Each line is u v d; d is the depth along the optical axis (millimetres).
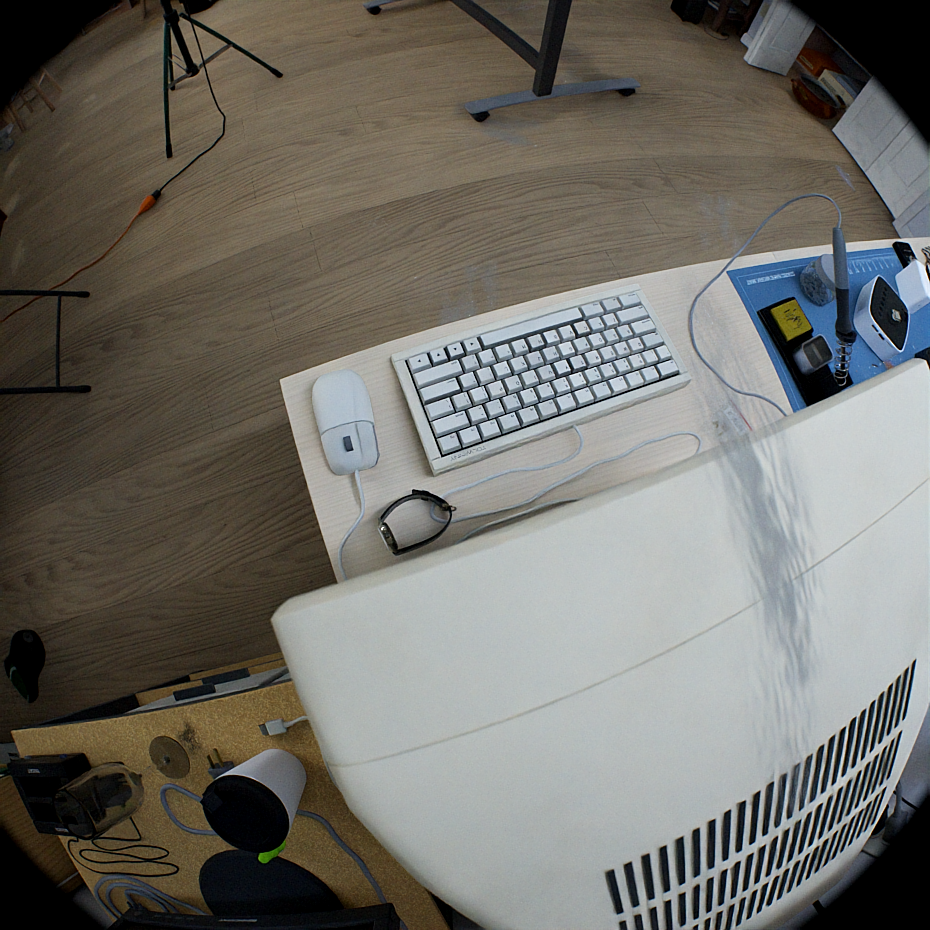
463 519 548
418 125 1544
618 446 571
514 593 167
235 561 1255
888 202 1597
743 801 163
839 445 180
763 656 164
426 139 1530
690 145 1584
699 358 596
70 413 1318
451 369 554
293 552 1265
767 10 1494
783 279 627
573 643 164
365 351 584
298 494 1293
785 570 170
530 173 1508
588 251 1452
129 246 1435
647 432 575
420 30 1691
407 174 1494
